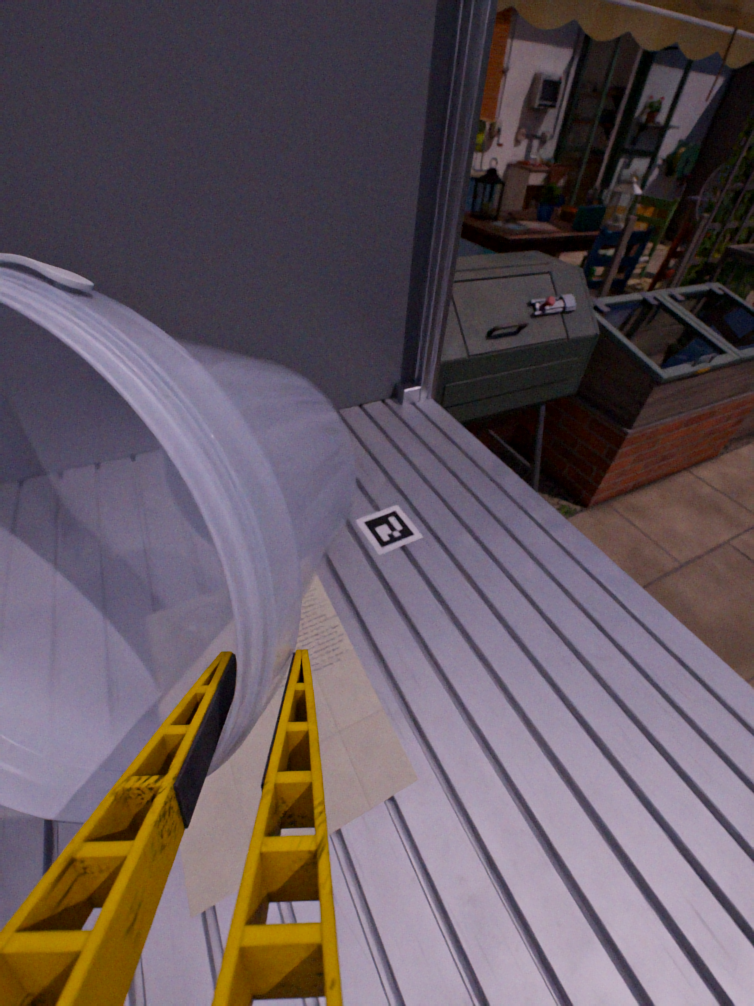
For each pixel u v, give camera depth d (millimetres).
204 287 620
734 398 1873
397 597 553
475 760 419
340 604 539
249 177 562
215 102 500
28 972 78
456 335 1020
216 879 343
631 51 5483
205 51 469
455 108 595
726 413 1940
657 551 1728
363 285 732
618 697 474
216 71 484
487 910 339
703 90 5171
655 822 389
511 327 1040
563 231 2730
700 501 1977
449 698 461
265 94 516
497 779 408
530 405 1299
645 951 326
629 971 320
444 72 588
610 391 1653
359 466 744
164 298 605
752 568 1691
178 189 535
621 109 5038
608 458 1722
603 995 308
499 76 4024
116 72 449
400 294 775
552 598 565
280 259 644
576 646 516
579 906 352
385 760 414
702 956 325
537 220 2938
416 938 325
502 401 1192
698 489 2041
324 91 541
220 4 452
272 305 682
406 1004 300
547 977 321
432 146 642
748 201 1978
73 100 447
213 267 609
